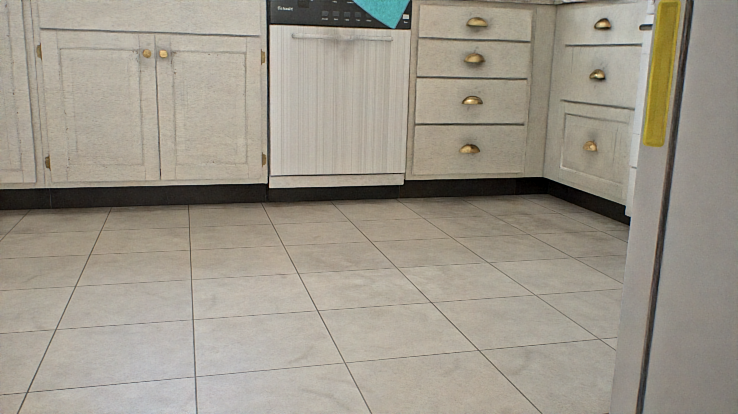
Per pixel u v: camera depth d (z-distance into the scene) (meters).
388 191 3.068
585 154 2.803
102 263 2.043
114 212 2.691
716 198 0.940
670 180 0.987
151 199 2.816
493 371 1.401
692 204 0.960
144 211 2.721
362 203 2.977
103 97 2.593
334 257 2.166
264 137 2.803
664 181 0.981
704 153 0.940
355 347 1.499
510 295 1.858
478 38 2.929
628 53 2.508
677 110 0.967
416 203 3.006
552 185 3.250
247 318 1.648
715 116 0.924
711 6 0.906
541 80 3.073
